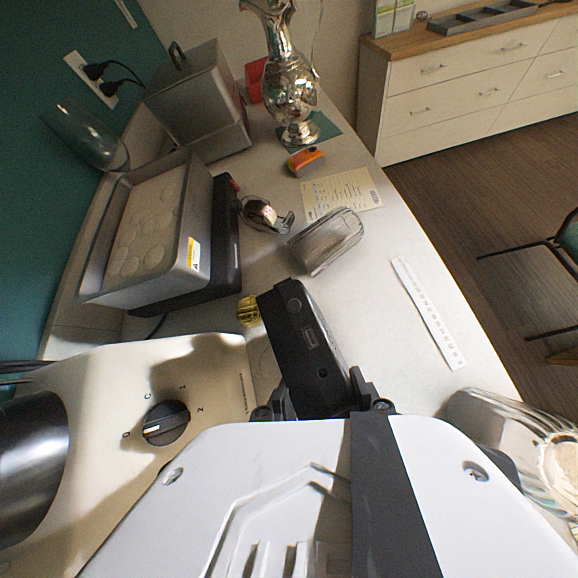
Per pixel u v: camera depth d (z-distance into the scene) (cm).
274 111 34.4
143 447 12.6
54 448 10.5
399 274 26.0
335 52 99.4
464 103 106.9
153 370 15.5
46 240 26.0
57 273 26.3
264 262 31.4
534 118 126.4
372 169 34.9
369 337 23.7
